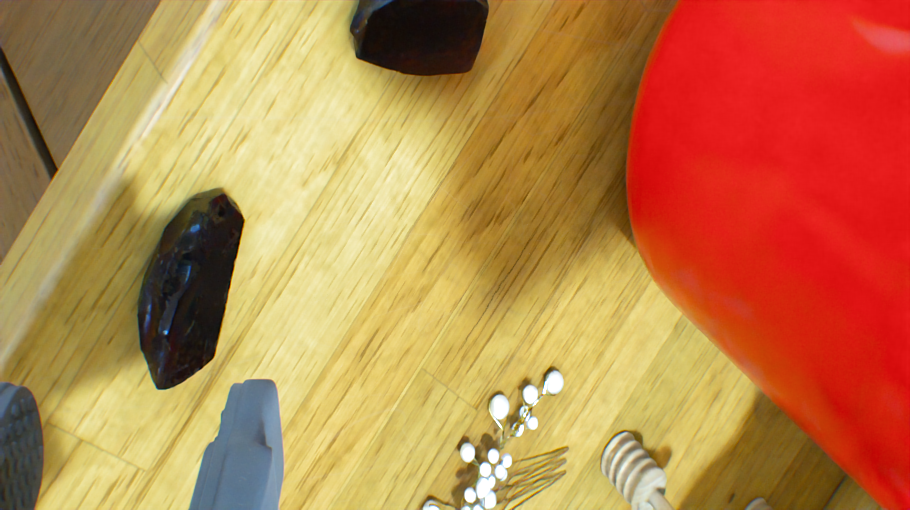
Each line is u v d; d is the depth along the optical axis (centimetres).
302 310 36.3
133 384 33.7
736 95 34.2
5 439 25.6
